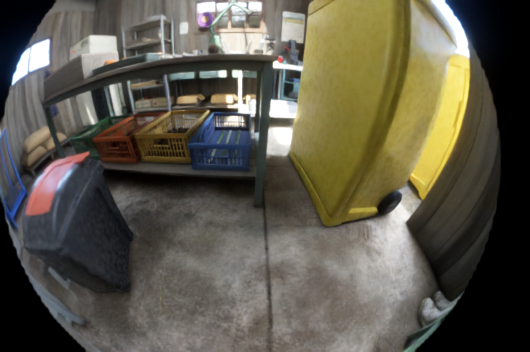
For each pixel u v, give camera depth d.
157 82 2.272
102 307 0.315
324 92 0.777
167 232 0.720
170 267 0.566
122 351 0.182
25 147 0.741
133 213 0.790
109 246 0.432
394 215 0.802
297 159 1.230
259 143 0.683
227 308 0.449
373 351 0.200
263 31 2.121
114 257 0.439
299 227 0.788
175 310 0.413
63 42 1.099
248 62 0.508
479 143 0.225
